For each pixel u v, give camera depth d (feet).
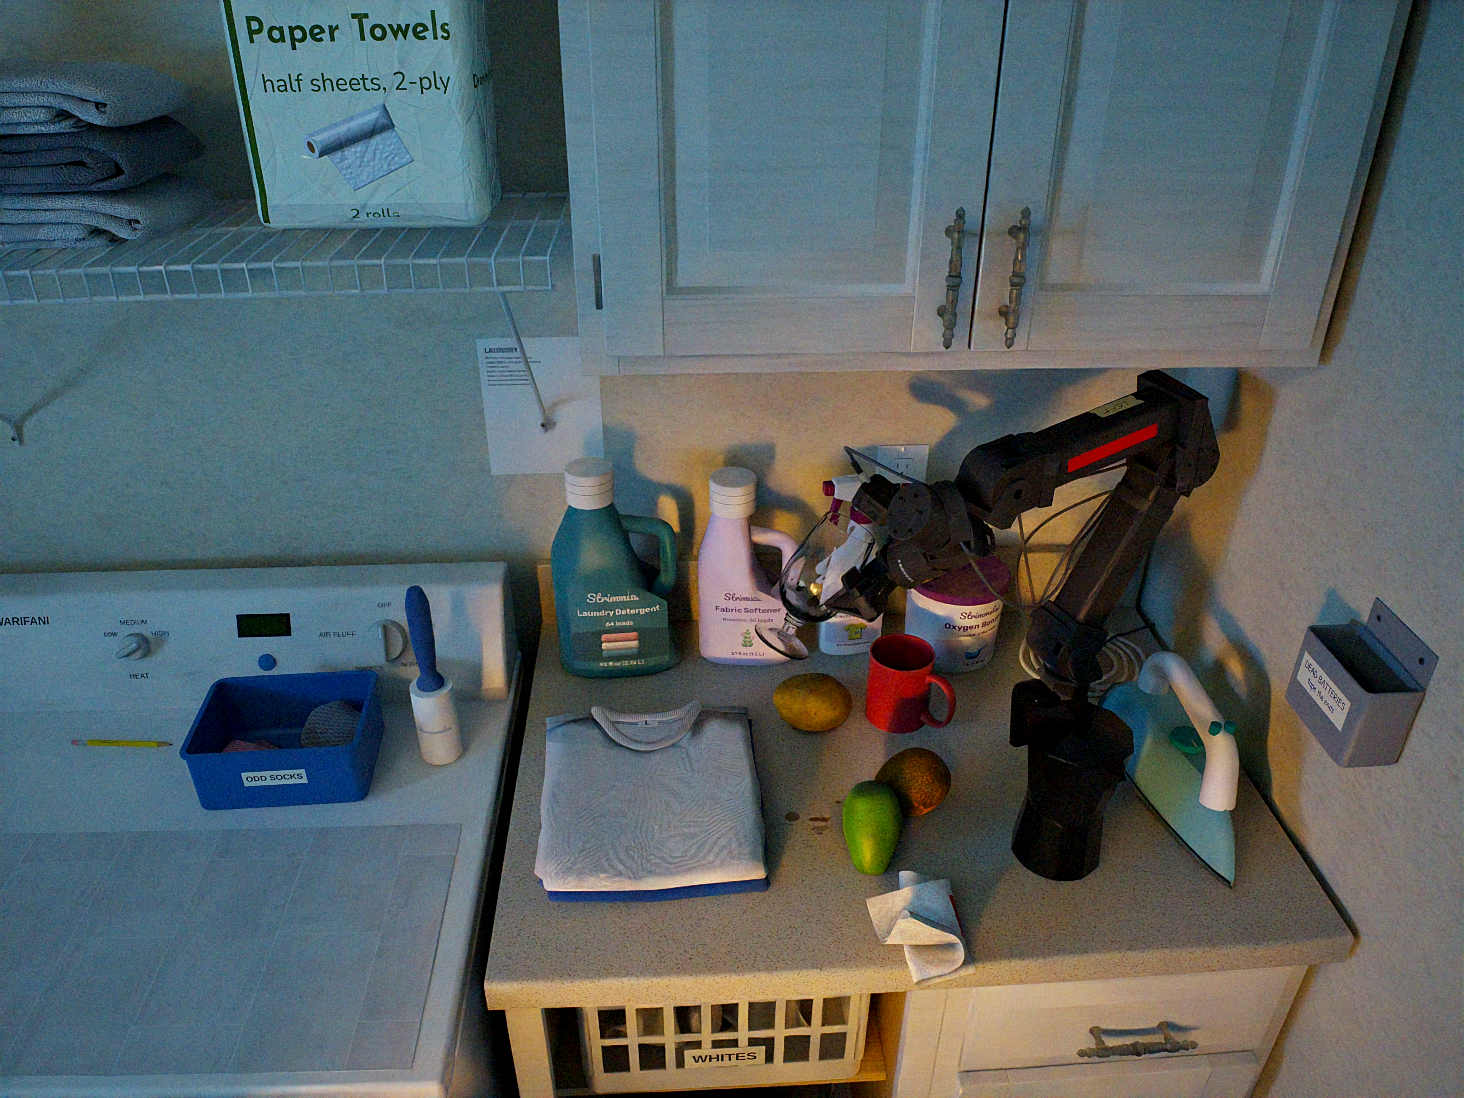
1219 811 3.732
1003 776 4.199
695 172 3.146
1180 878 3.740
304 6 3.216
